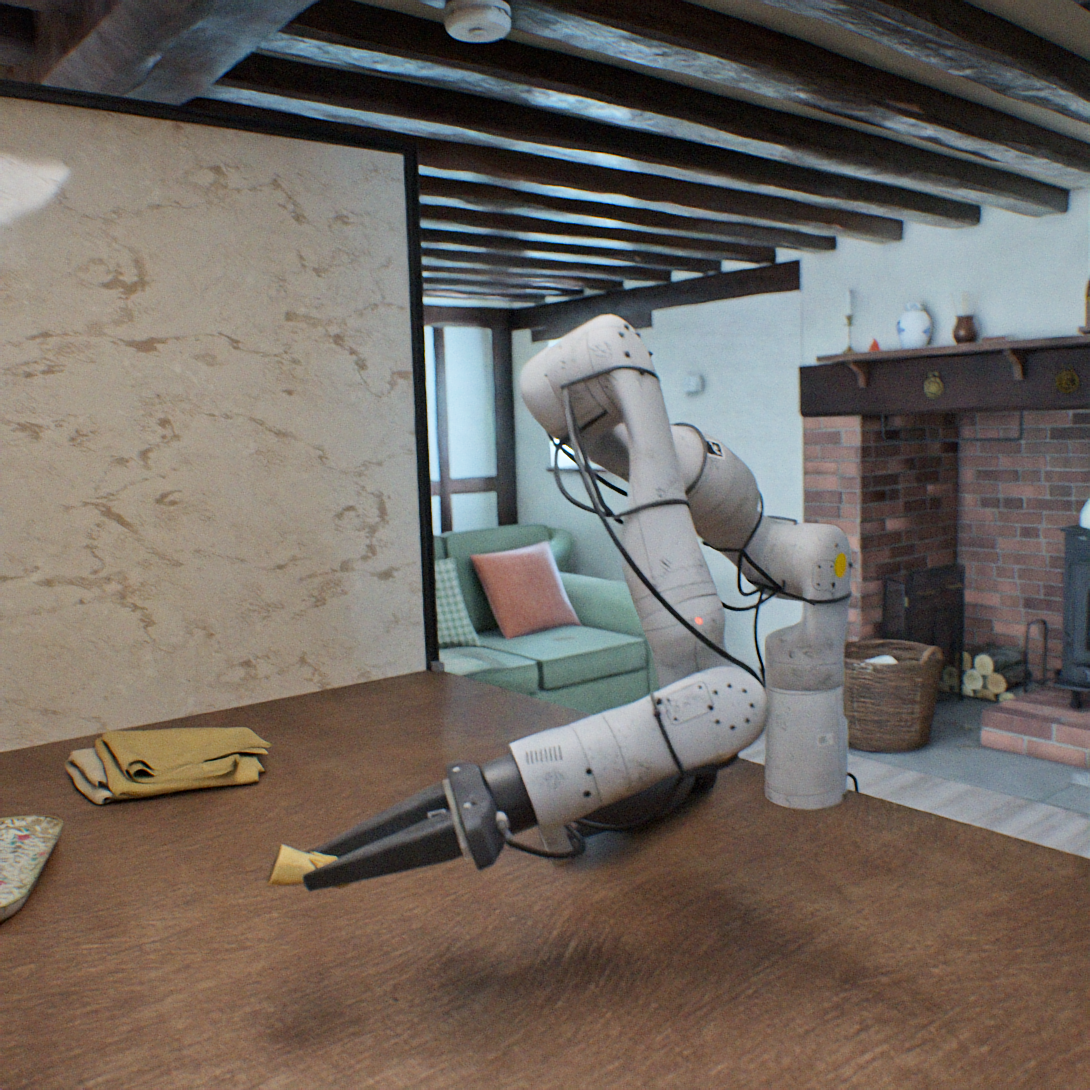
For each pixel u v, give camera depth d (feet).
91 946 3.059
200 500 5.574
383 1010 2.686
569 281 17.660
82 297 5.122
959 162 10.795
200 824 4.025
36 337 5.003
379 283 6.154
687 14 6.571
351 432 6.110
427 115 8.082
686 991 2.735
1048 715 13.345
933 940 2.953
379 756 4.822
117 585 5.331
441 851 2.565
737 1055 2.445
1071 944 2.893
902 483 15.794
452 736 5.106
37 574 5.084
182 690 5.583
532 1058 2.460
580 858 3.614
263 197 5.669
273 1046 2.534
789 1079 2.345
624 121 8.232
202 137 5.434
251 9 4.813
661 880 3.417
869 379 14.698
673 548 2.842
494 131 8.487
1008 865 3.427
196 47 5.253
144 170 5.262
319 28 6.241
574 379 2.954
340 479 6.087
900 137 9.946
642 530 2.863
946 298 13.765
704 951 2.943
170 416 5.441
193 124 5.399
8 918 3.248
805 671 3.934
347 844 2.739
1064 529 13.398
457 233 13.482
